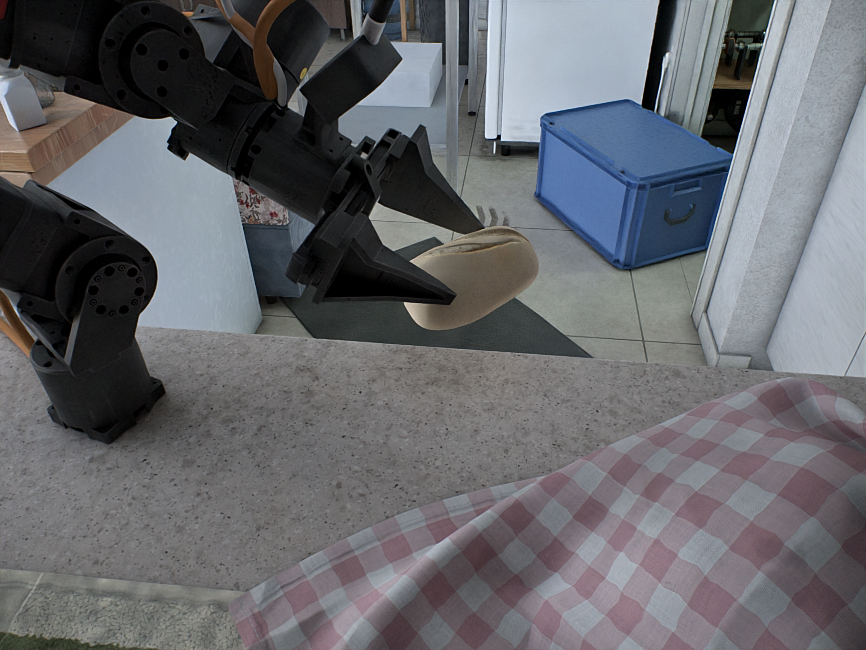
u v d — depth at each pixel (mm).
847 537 249
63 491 396
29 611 332
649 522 296
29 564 357
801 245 1518
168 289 1432
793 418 319
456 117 2360
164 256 1406
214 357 491
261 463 411
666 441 333
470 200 2570
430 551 335
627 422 431
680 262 2202
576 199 2317
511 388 459
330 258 376
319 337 1923
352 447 419
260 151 409
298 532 371
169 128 1390
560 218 2419
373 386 463
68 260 360
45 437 431
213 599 336
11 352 500
